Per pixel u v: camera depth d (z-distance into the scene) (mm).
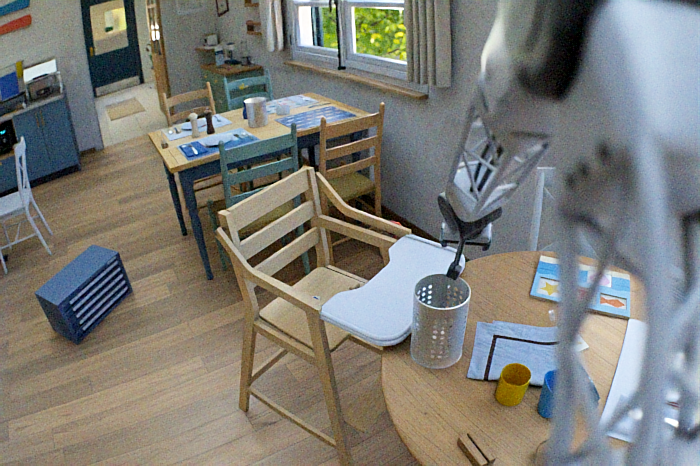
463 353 967
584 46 150
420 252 1287
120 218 3201
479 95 405
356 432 1569
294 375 1847
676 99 115
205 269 2448
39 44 3828
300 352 1266
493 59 338
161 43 4850
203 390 1762
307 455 1478
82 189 3776
